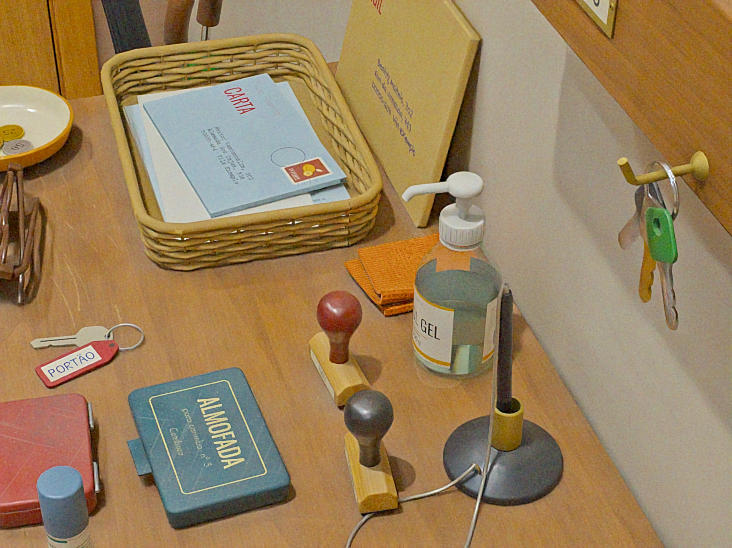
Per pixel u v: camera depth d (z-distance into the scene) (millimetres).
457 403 947
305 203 1106
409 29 1109
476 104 1049
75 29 2281
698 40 555
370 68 1187
